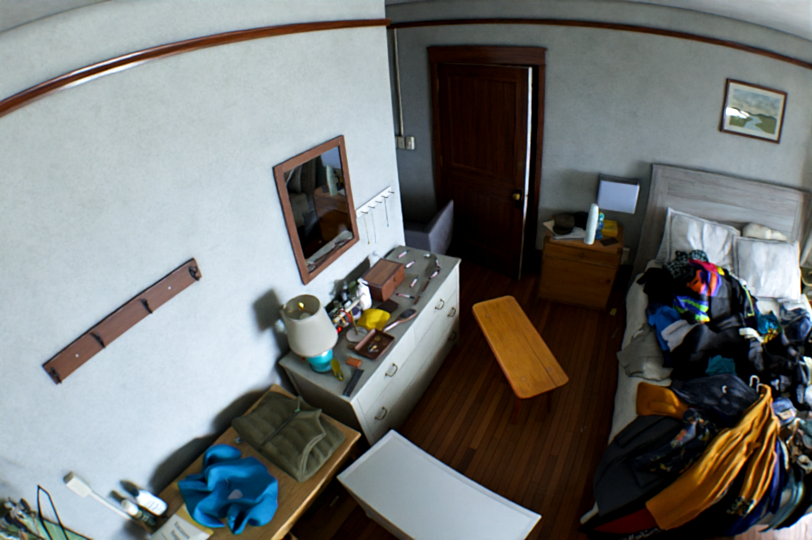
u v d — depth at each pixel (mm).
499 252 3489
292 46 1486
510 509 973
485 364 2554
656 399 1331
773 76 1841
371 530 1356
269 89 1422
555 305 3089
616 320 2803
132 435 821
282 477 1088
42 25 488
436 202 3790
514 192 3123
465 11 2855
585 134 2834
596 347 2565
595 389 2193
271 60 1397
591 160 2894
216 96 1186
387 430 1806
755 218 2210
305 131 1670
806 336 1365
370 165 2206
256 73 1340
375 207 2322
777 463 706
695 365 1519
